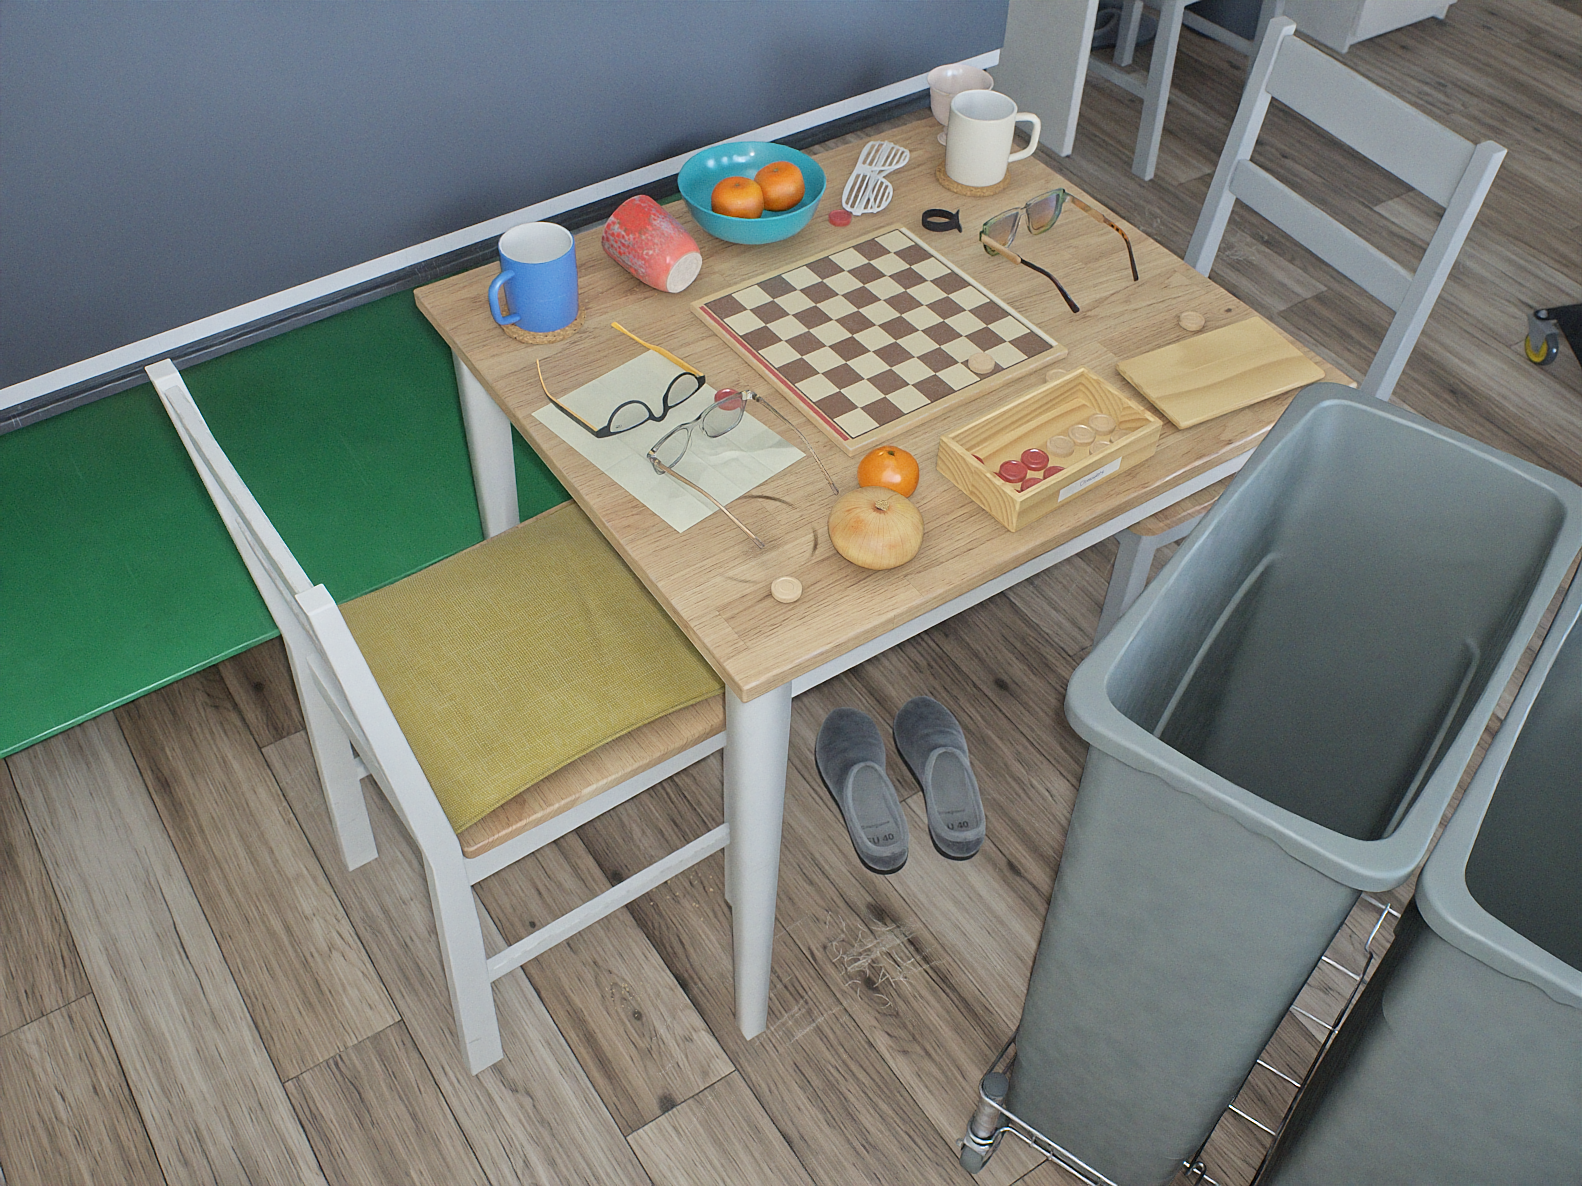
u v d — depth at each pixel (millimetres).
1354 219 3181
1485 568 1370
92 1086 1779
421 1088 1791
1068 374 1522
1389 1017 1133
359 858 1992
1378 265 1897
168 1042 1821
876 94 1966
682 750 1612
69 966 1889
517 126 1660
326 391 2337
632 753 1591
